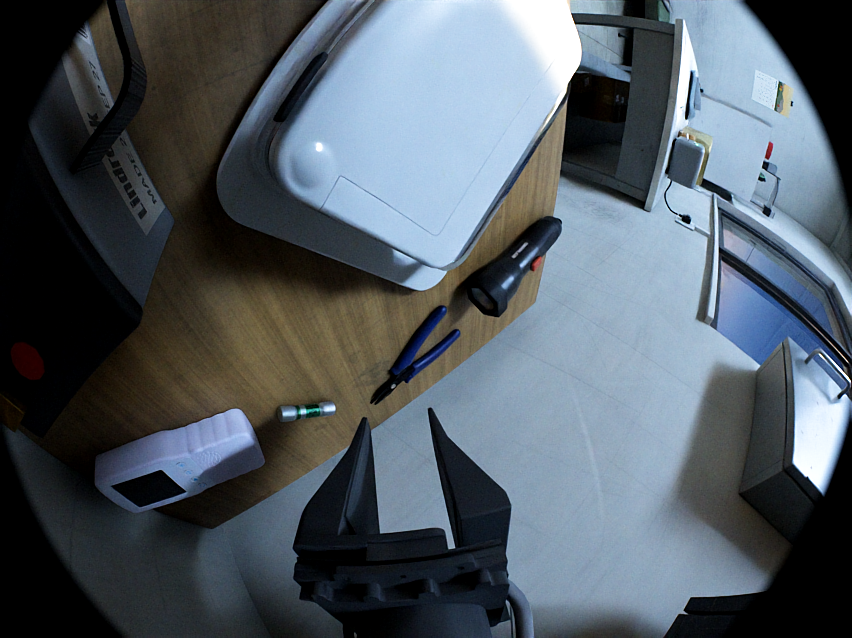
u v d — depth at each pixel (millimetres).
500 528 90
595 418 330
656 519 211
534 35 92
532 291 423
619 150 1531
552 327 456
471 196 134
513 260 282
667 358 373
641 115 633
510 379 395
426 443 339
